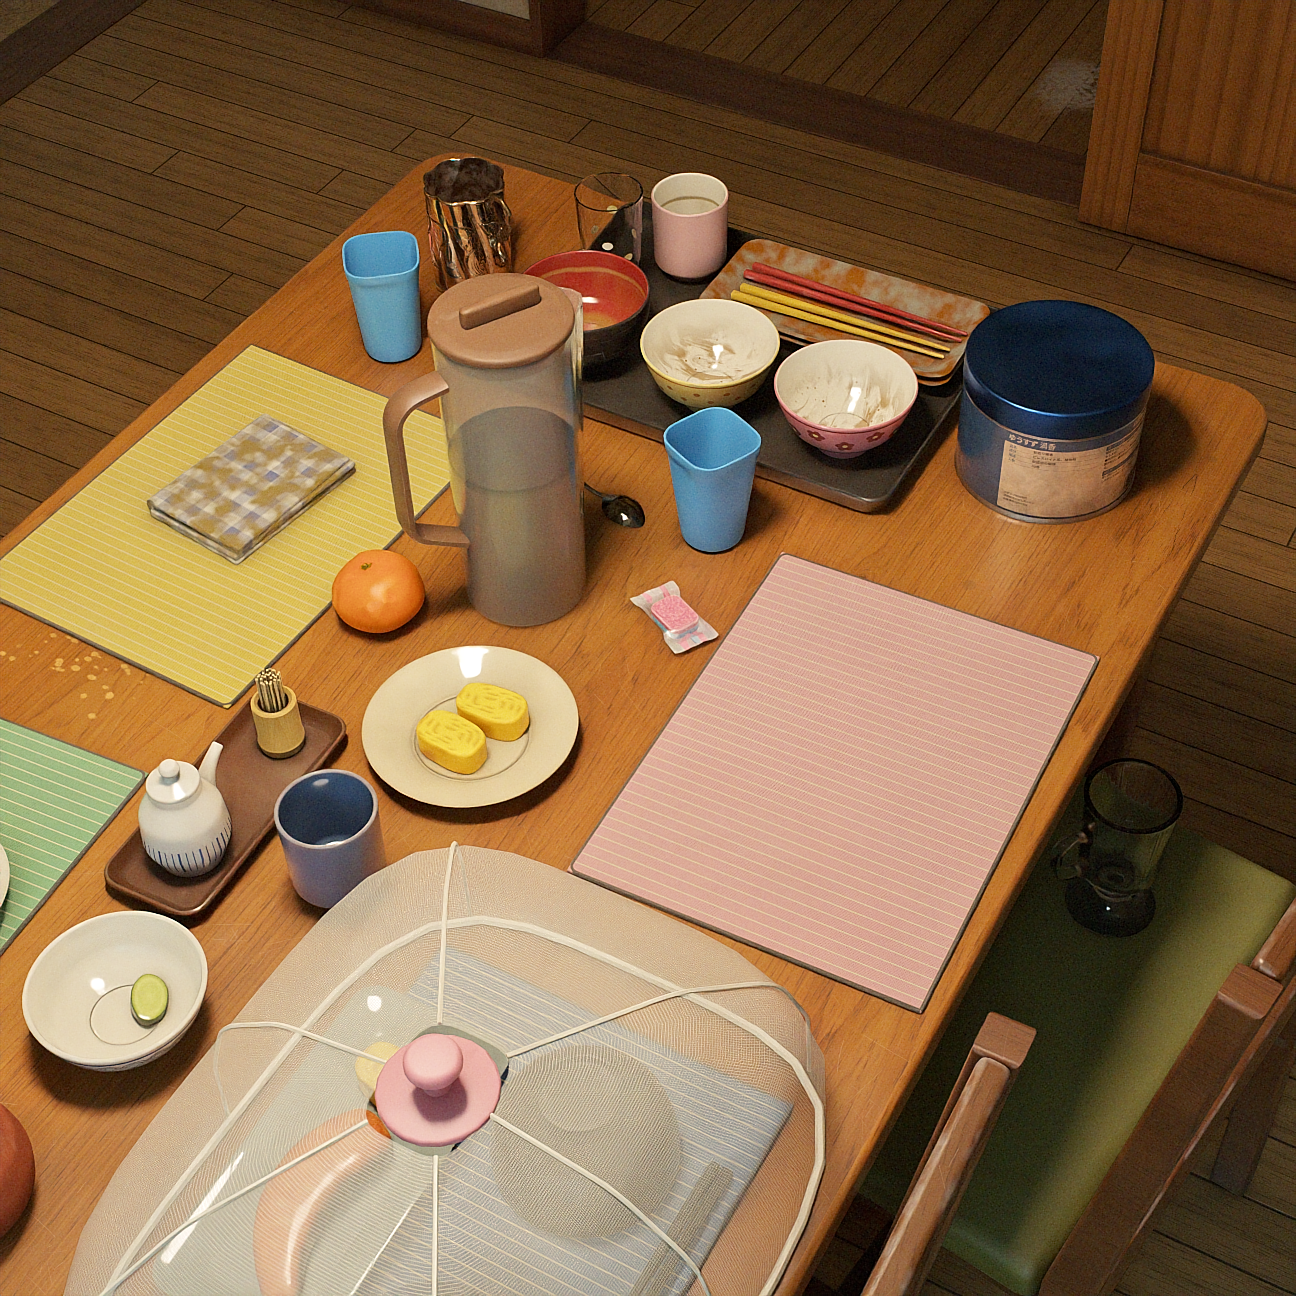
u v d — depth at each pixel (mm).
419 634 1599
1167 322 2970
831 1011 1353
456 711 1535
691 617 1589
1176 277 3043
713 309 1777
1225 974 1674
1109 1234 1386
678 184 1875
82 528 1688
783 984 1369
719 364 1784
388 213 1989
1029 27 3537
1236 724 2443
